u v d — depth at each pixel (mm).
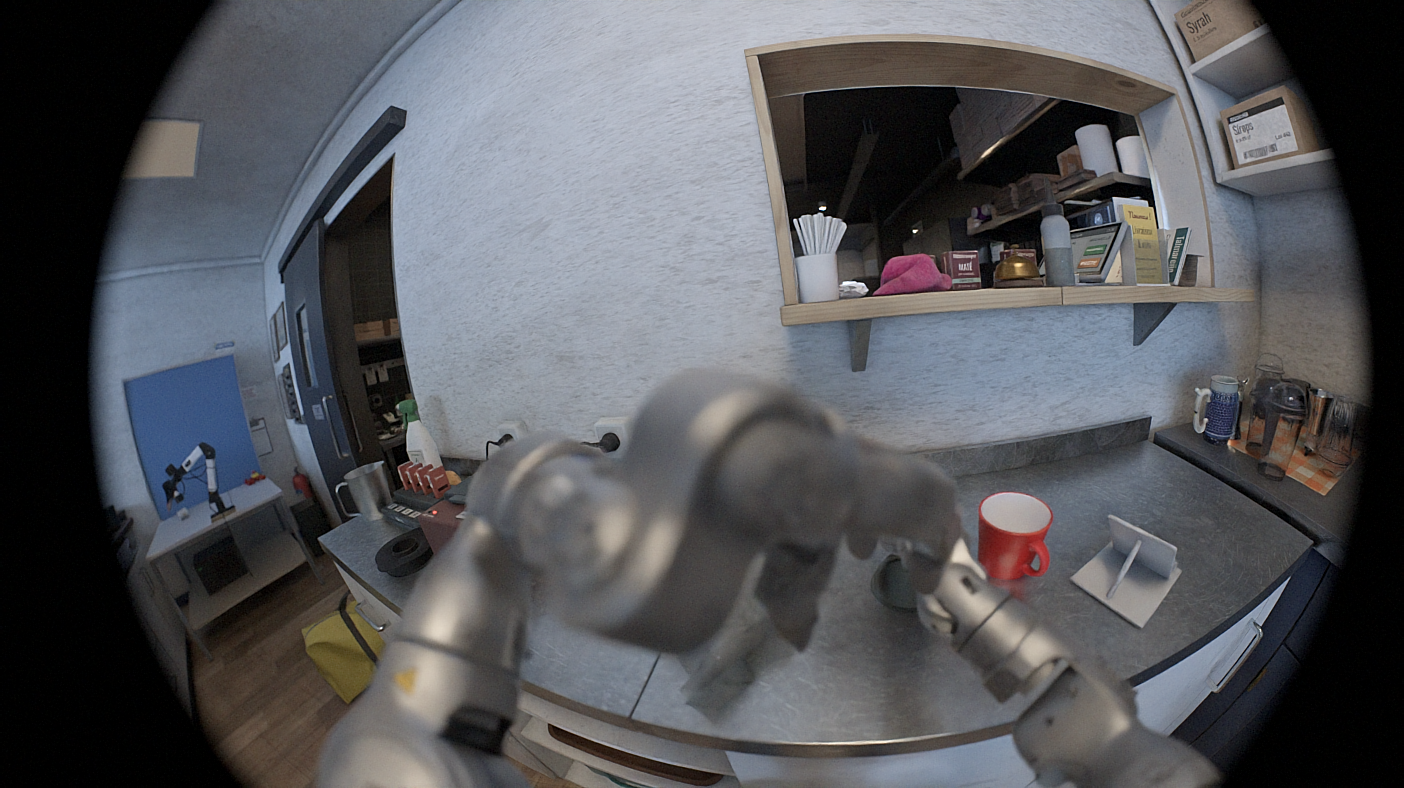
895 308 453
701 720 237
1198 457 318
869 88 2110
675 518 85
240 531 987
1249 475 187
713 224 615
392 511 587
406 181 762
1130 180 726
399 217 793
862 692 243
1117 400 496
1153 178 454
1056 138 1273
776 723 227
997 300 416
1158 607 166
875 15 449
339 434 1097
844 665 281
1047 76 435
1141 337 436
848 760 216
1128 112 429
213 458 627
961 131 1862
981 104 1500
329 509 1603
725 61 536
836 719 221
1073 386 521
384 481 649
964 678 222
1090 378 507
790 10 481
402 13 519
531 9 567
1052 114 1057
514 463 147
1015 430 568
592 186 645
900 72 553
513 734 471
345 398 1124
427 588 108
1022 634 143
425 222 768
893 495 127
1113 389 495
